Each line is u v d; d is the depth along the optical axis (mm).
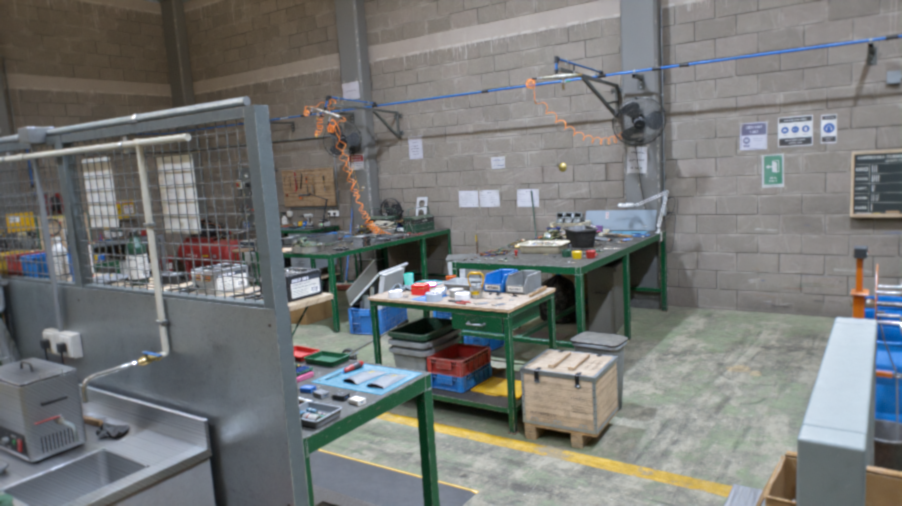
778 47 6257
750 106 6470
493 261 5547
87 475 2182
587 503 3261
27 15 9523
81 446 2254
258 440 2059
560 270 5117
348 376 2664
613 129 7287
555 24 7476
